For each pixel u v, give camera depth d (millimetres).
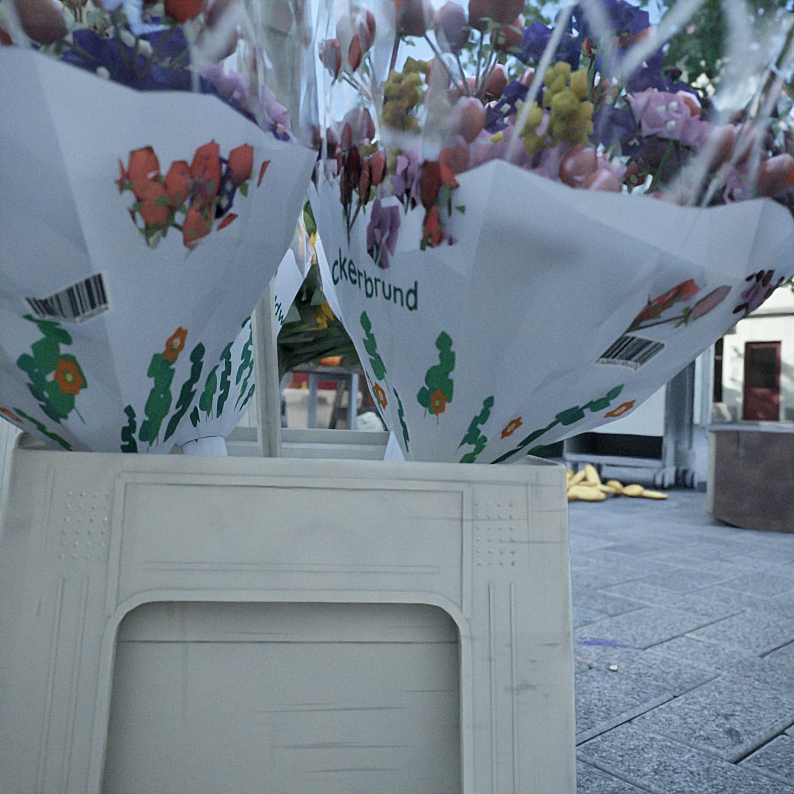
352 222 306
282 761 310
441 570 300
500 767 298
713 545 1782
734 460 2061
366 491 299
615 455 3237
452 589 300
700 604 1231
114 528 286
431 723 316
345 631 308
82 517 286
